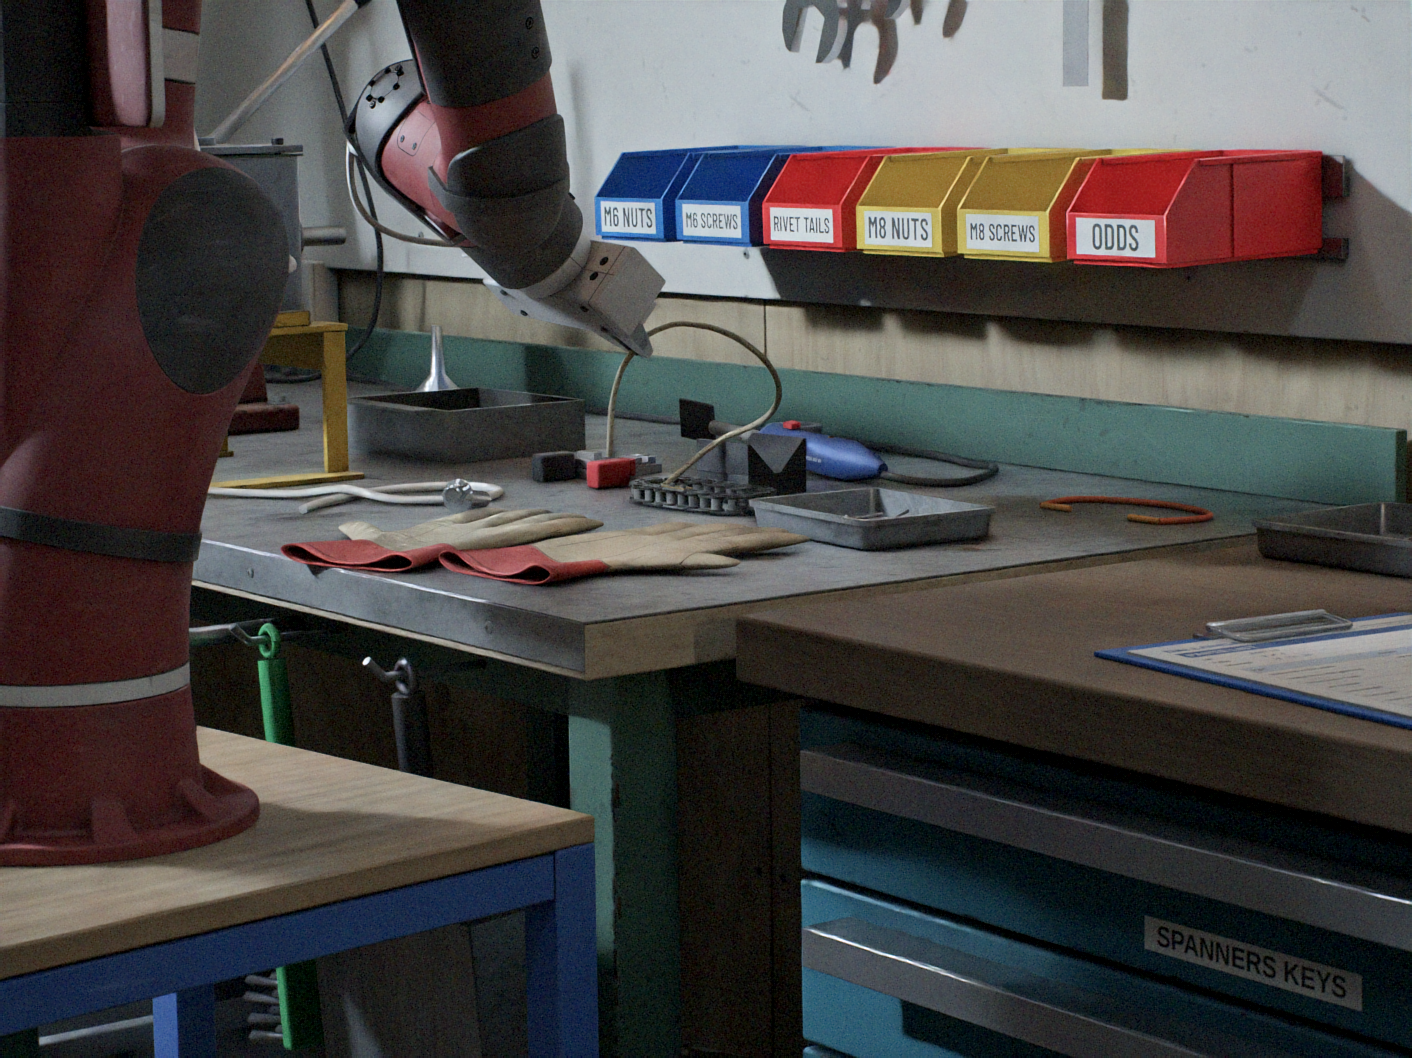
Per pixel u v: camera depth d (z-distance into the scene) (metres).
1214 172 2.273
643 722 1.957
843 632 1.835
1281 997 1.612
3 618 1.764
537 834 1.815
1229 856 1.582
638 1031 1.978
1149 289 2.504
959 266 2.680
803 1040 2.984
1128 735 1.640
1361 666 1.680
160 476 1.763
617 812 1.952
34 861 1.740
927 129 2.697
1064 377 2.618
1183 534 2.212
